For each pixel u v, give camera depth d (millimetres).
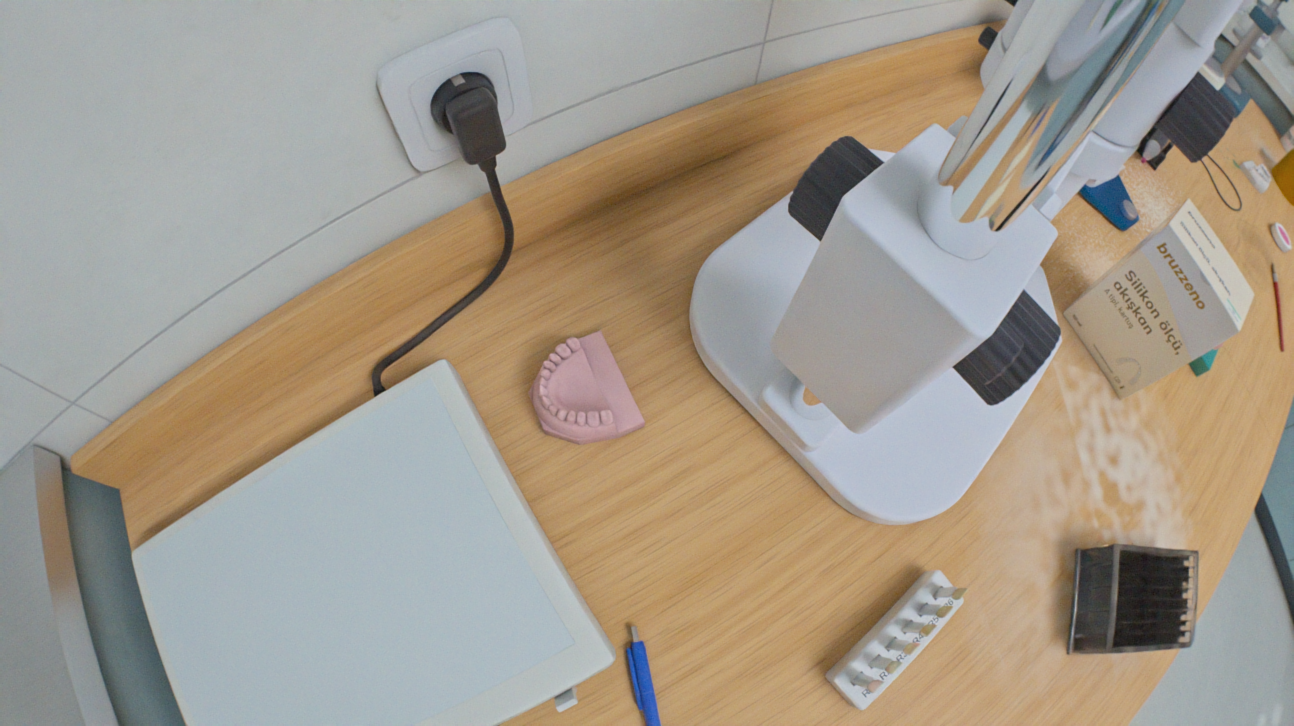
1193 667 895
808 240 405
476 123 276
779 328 260
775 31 381
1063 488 351
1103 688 287
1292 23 609
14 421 235
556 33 294
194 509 344
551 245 429
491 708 273
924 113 500
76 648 218
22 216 162
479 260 412
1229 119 129
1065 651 303
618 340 399
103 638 260
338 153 281
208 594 286
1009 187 132
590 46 316
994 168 131
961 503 351
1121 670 290
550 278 418
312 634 282
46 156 154
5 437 236
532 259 425
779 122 461
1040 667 300
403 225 362
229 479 355
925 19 449
